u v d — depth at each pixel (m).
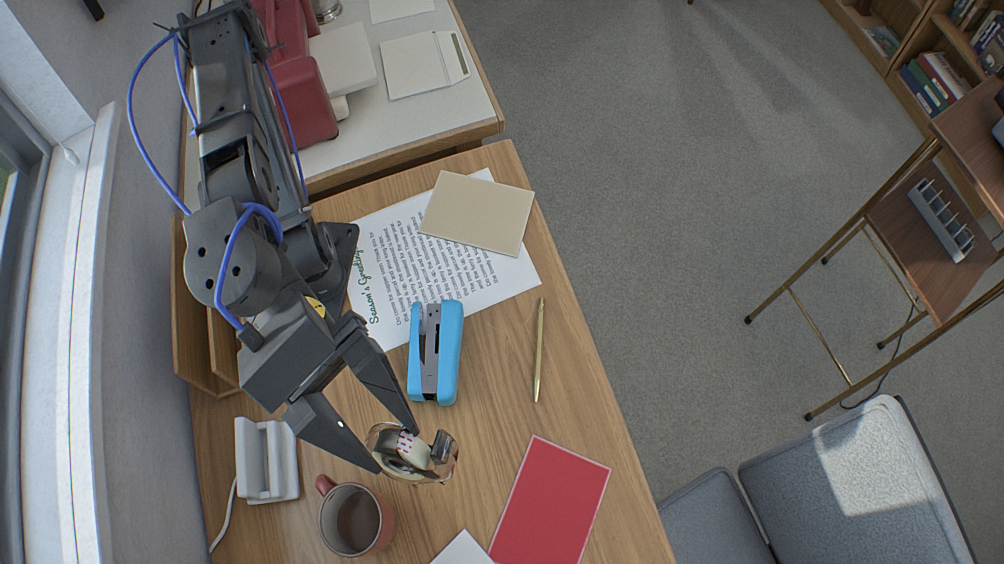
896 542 0.548
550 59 1.974
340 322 0.393
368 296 0.740
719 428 1.419
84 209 0.509
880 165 1.831
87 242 0.491
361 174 0.841
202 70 0.438
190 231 0.322
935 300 0.903
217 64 0.441
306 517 0.619
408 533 0.616
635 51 2.010
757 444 1.399
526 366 0.704
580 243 1.644
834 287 1.602
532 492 0.636
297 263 0.608
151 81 0.773
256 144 0.426
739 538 0.873
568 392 0.690
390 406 0.421
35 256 0.484
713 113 1.886
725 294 1.584
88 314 0.455
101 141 0.551
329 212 0.796
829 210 1.727
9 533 0.353
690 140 1.826
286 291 0.399
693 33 2.078
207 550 0.611
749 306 1.569
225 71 0.439
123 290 0.582
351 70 0.824
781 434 1.410
